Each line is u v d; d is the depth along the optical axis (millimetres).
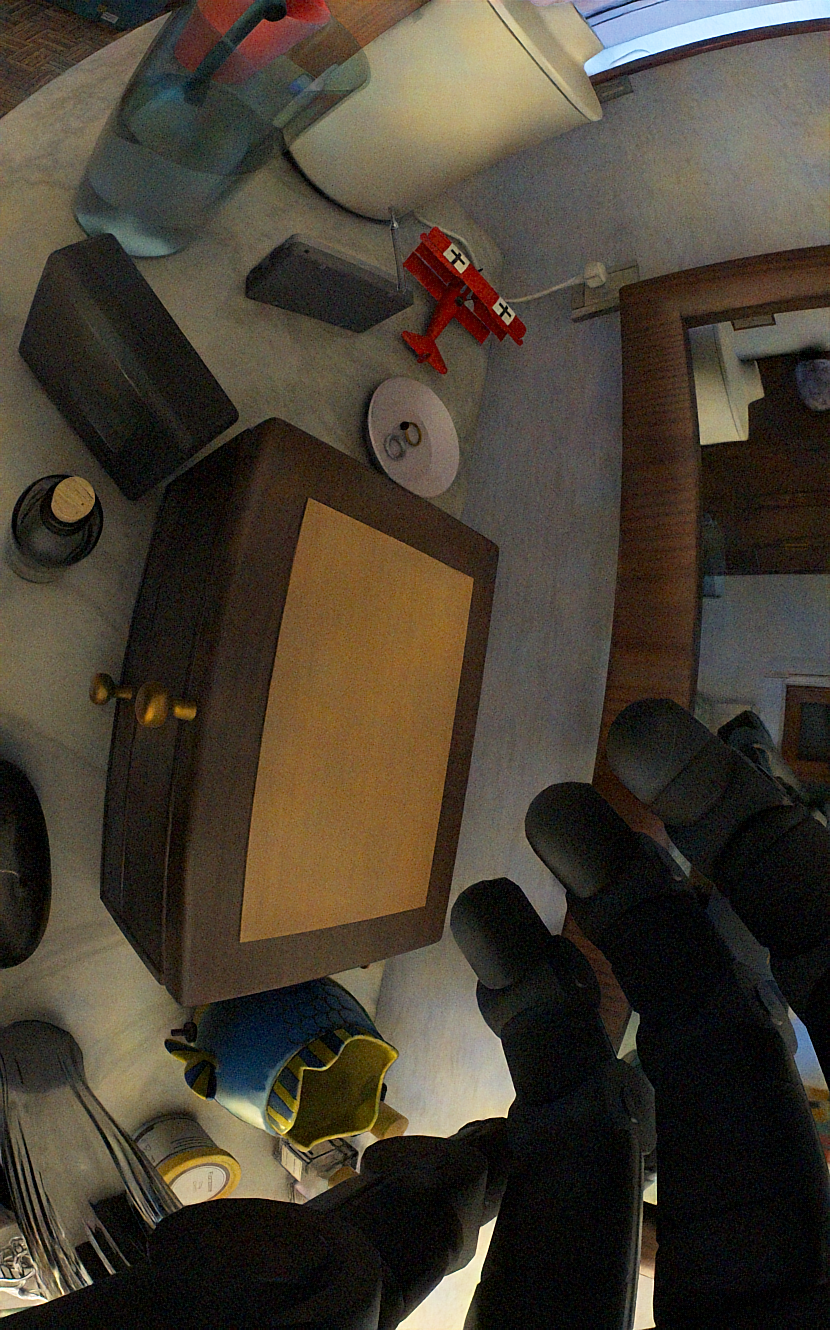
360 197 300
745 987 52
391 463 381
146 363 160
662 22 529
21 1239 124
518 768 393
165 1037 257
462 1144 58
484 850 396
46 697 218
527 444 452
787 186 282
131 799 207
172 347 167
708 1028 50
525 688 404
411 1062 388
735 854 55
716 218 340
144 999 250
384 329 372
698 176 355
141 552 253
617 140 446
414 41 161
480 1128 65
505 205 570
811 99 238
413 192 301
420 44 162
